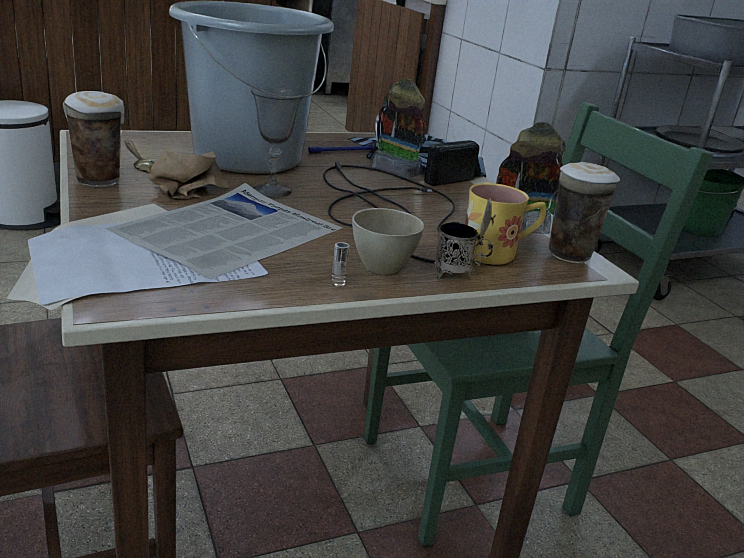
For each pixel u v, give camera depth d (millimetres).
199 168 1183
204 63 1229
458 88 3374
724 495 1816
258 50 1201
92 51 2923
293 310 888
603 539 1634
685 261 3212
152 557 1240
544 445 1241
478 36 3184
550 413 1208
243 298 899
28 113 2637
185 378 2011
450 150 1363
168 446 1142
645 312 1464
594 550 1601
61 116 2986
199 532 1524
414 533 1587
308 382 2057
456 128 3418
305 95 1300
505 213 1034
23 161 2662
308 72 1285
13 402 1139
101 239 1004
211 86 1242
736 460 1951
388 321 1019
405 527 1600
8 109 2645
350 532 1569
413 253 1083
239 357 956
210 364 944
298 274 977
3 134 2595
